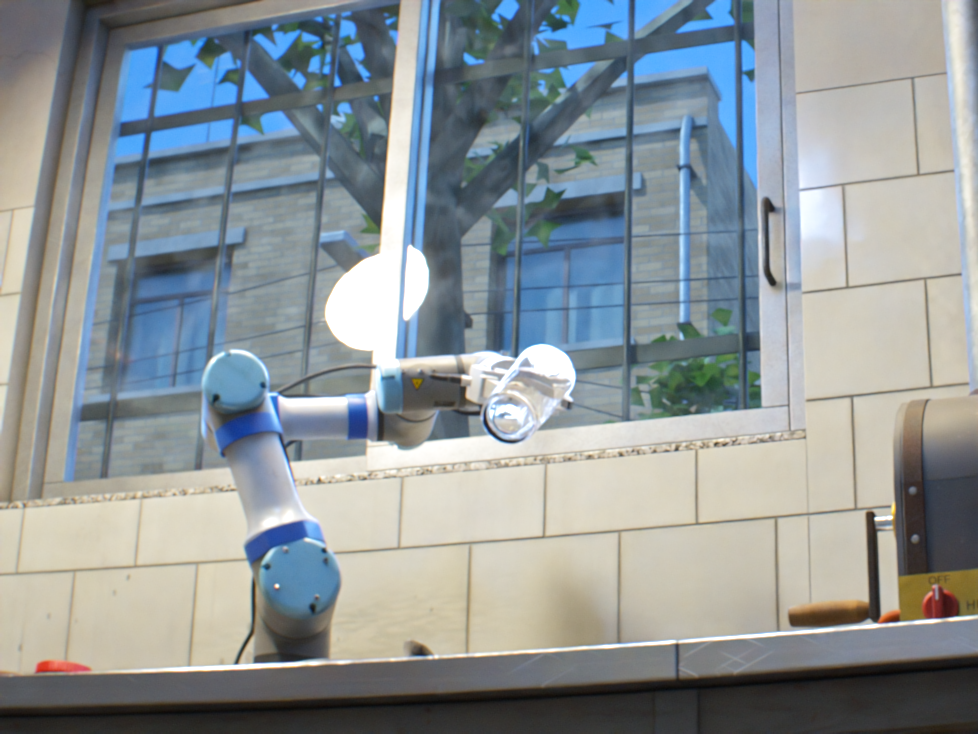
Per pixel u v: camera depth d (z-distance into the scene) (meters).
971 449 1.907
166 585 2.546
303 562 2.078
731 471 2.420
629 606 2.376
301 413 2.278
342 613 2.465
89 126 3.021
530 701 1.711
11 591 2.602
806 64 2.648
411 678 1.710
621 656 1.672
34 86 2.993
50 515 2.640
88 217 2.953
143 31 3.090
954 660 1.609
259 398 2.155
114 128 3.029
